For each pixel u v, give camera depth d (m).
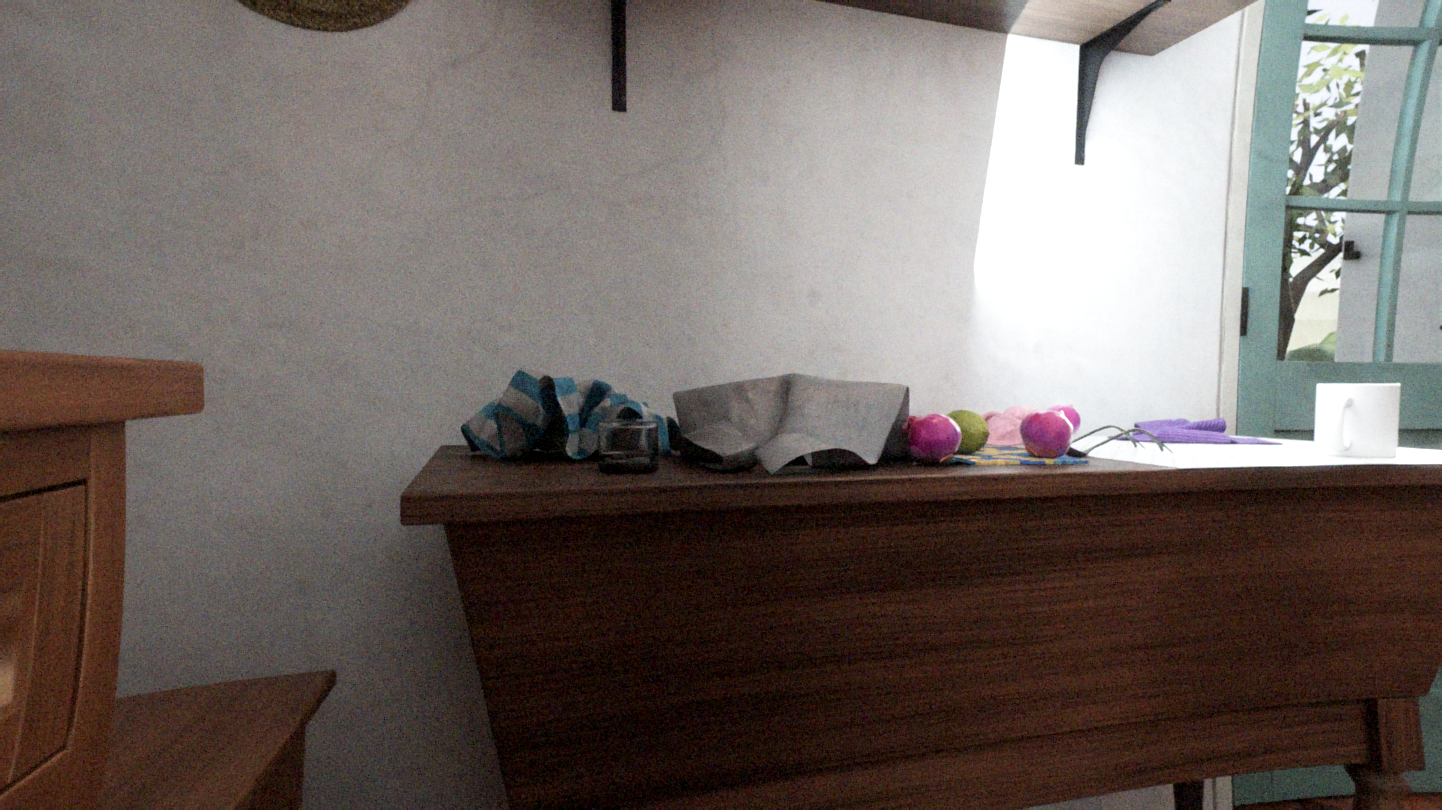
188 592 1.112
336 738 1.176
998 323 1.513
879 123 1.414
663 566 0.765
